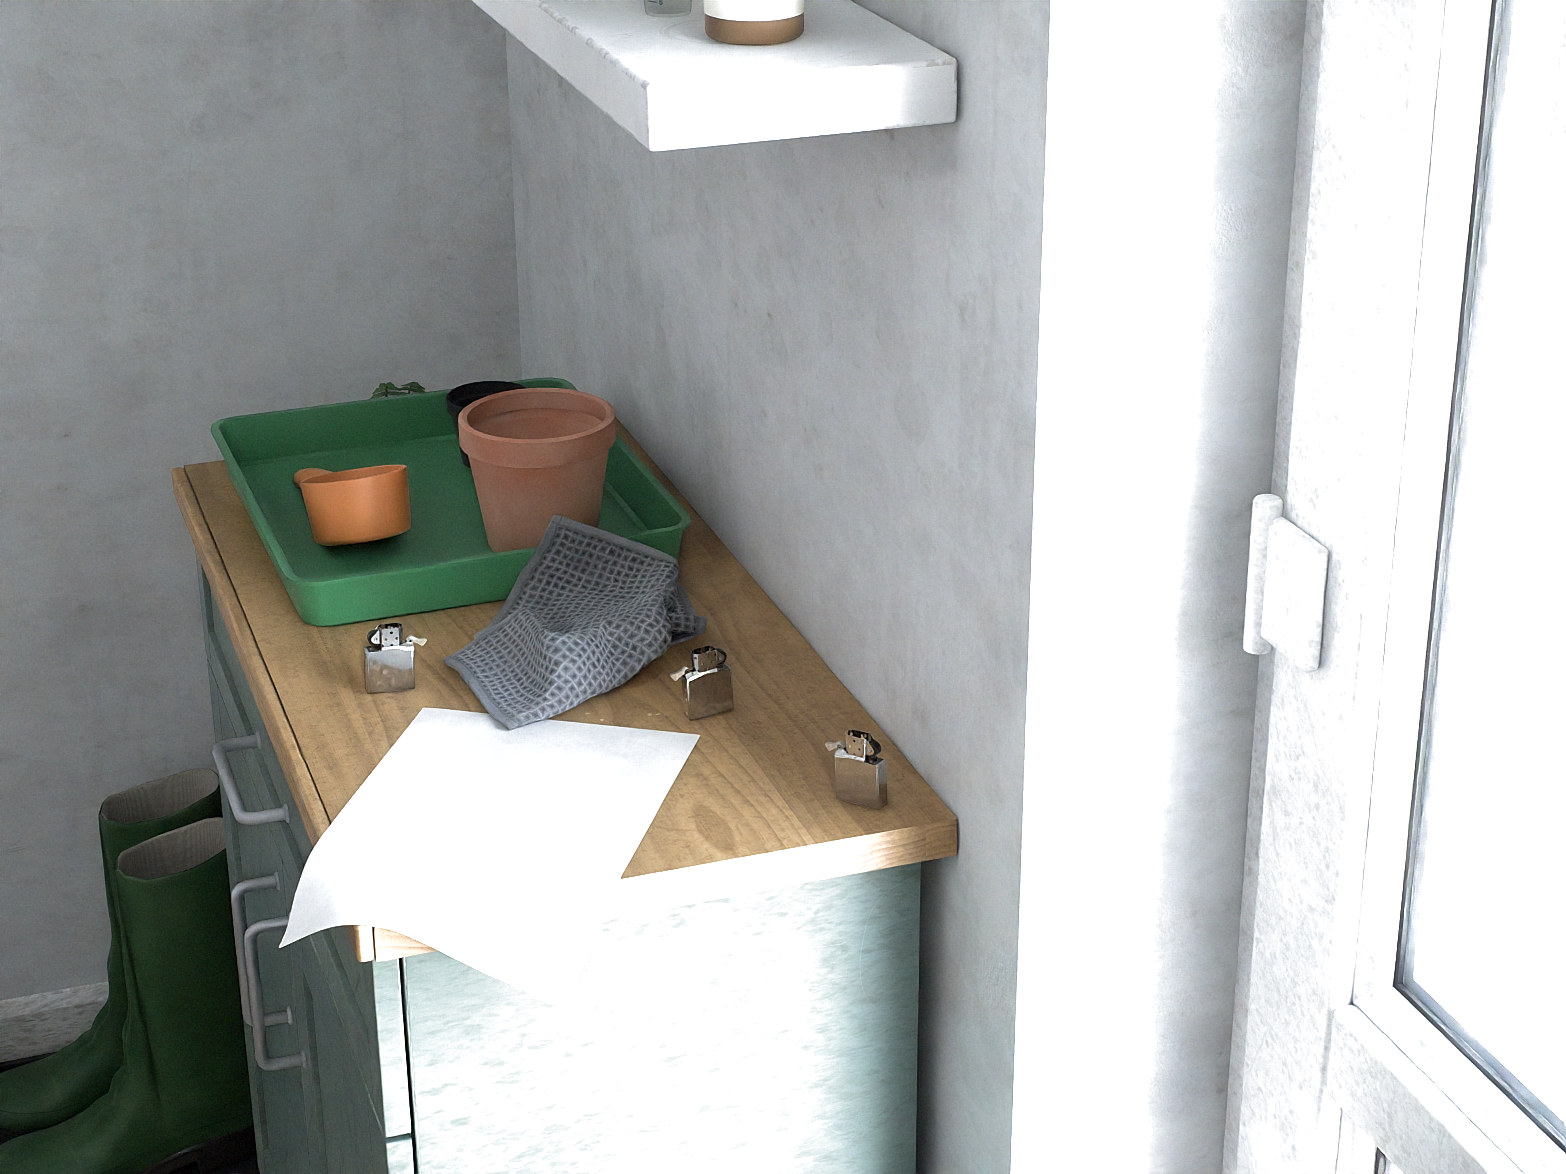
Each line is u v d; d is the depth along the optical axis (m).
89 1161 2.774
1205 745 1.747
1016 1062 1.796
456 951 1.709
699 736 1.937
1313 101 1.569
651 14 1.753
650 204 2.332
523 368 2.885
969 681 1.776
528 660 2.006
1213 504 1.677
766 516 2.144
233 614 2.136
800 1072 1.891
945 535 1.780
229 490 2.374
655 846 1.795
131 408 2.766
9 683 2.836
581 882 1.750
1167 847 1.769
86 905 2.964
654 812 1.836
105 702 2.880
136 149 2.667
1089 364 1.608
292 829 2.093
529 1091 1.820
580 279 2.599
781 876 1.797
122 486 2.795
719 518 2.269
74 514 2.789
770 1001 1.858
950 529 1.770
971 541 1.737
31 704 2.853
